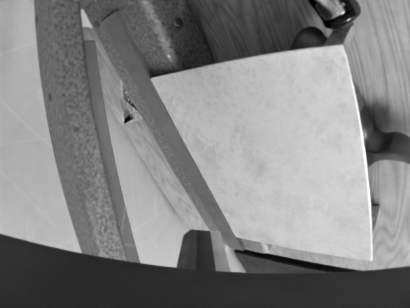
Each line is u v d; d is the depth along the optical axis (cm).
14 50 36.6
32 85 39.4
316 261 43.7
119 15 24.4
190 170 33.4
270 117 22.7
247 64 20.8
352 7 17.4
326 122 20.1
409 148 21.2
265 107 22.4
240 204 32.4
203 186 34.0
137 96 31.1
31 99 39.5
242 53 28.1
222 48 29.0
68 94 20.5
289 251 45.9
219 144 28.0
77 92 21.1
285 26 23.9
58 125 21.4
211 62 28.6
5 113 36.5
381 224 31.4
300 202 26.9
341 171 22.0
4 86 36.0
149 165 52.4
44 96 22.3
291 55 18.4
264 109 22.5
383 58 20.5
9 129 37.1
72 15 20.1
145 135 46.9
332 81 17.9
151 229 57.2
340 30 19.9
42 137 41.1
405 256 32.0
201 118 27.1
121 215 25.9
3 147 36.4
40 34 20.7
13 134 37.6
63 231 43.6
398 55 19.6
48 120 22.7
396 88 21.3
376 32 19.6
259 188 28.9
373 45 20.4
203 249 7.1
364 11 19.1
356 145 19.8
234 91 23.0
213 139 28.0
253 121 23.9
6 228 36.4
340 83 17.6
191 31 26.5
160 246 58.8
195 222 57.0
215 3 25.9
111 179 25.2
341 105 18.6
